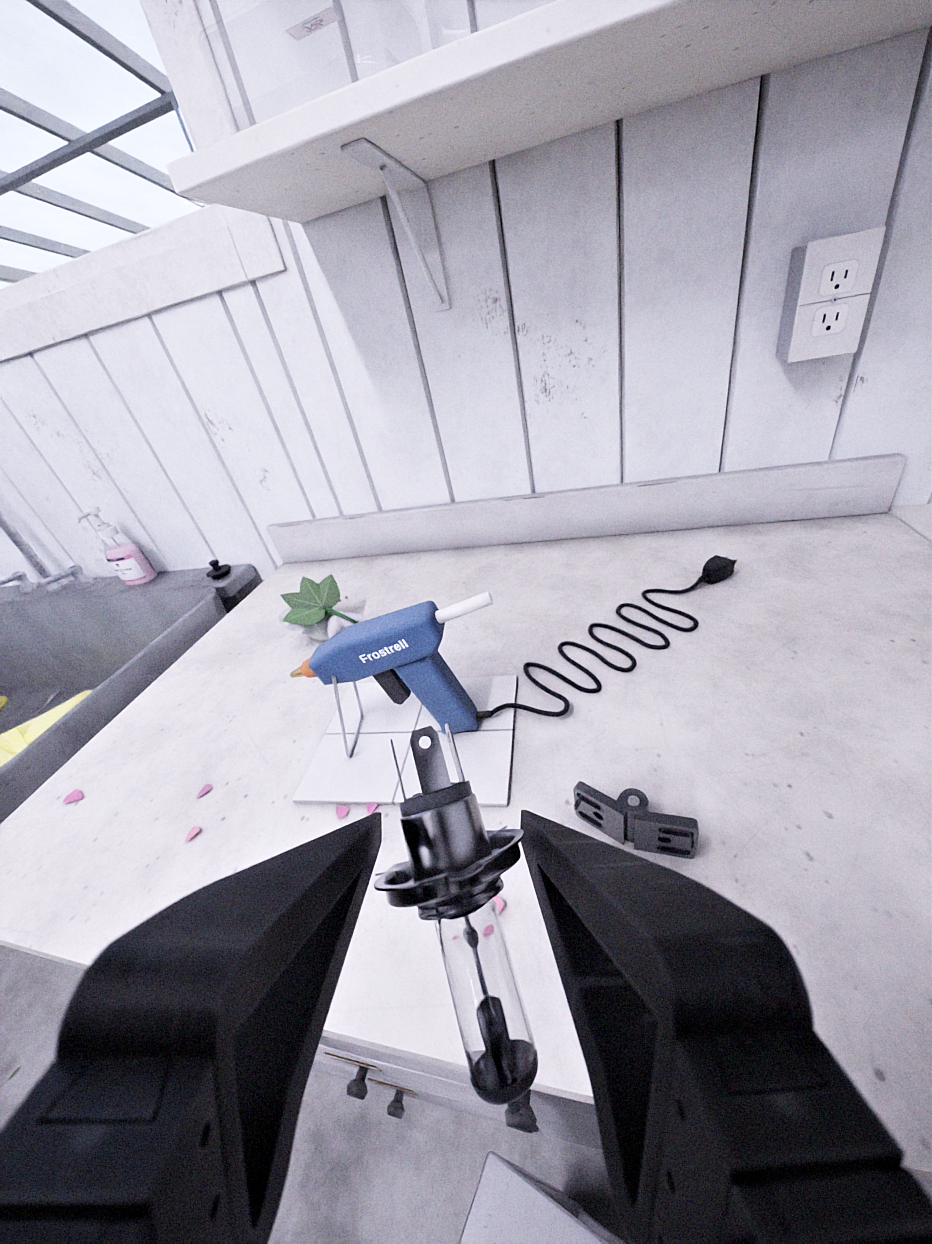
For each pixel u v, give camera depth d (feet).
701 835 1.010
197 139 1.716
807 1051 0.174
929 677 1.232
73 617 3.248
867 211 1.491
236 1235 0.185
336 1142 2.662
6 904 1.202
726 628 1.562
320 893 0.274
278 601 2.433
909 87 1.315
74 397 2.537
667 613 1.695
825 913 0.845
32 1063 3.275
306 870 0.279
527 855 0.405
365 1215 2.404
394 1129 2.664
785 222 1.550
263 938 0.205
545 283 1.796
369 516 2.532
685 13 0.938
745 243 1.635
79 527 3.157
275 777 1.400
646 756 1.207
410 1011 0.847
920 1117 0.623
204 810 1.345
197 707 1.781
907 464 1.913
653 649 1.547
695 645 1.523
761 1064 0.169
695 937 0.200
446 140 1.337
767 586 1.712
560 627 1.753
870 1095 0.650
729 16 0.985
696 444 2.039
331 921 0.322
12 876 1.275
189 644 2.527
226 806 1.341
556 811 1.127
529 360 1.973
